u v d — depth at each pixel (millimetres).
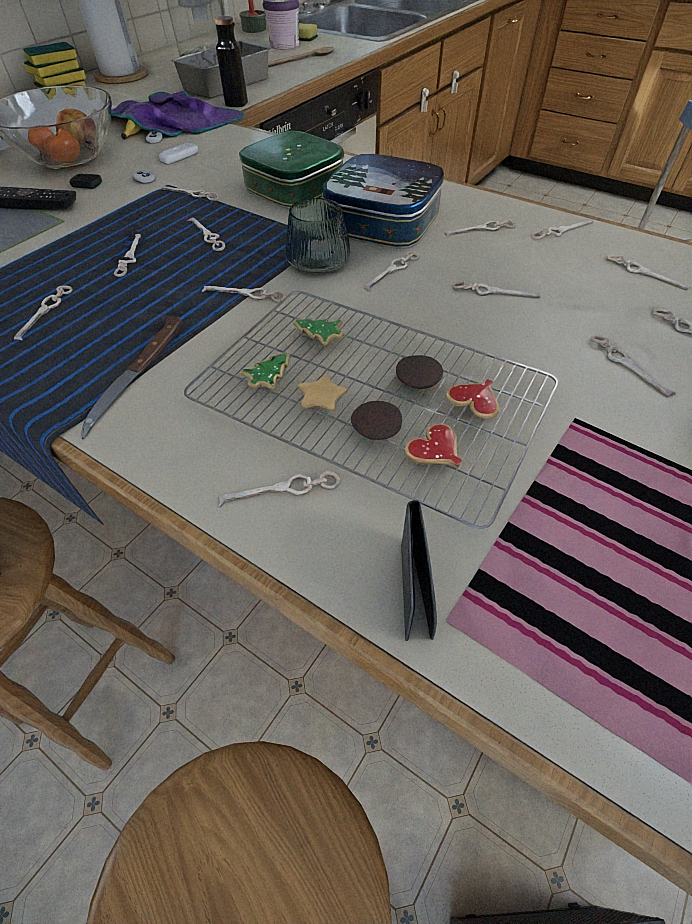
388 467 571
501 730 406
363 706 1263
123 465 577
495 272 813
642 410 621
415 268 823
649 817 369
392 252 854
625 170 2773
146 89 1393
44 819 1127
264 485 558
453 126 2281
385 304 763
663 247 854
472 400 600
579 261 830
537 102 2812
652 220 2757
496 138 2750
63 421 617
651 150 2653
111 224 923
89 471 575
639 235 879
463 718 411
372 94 1694
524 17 2390
